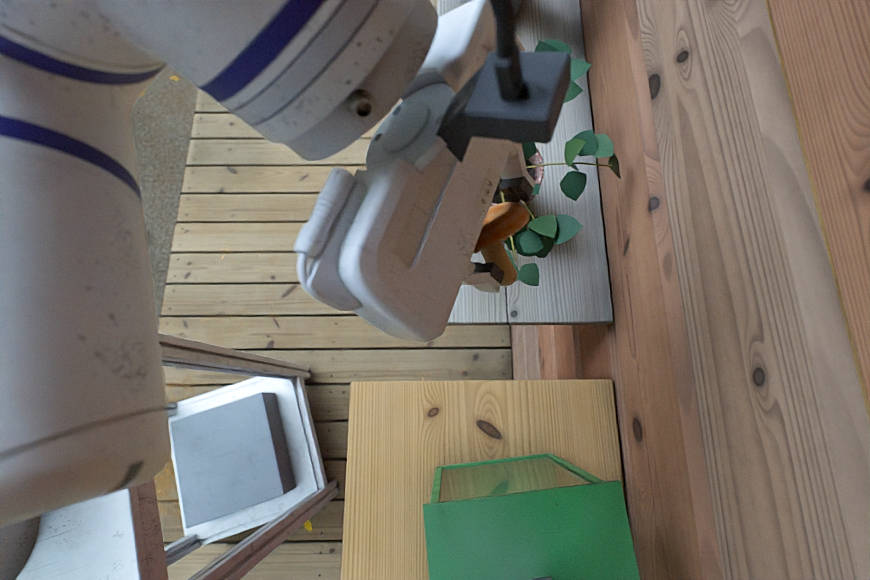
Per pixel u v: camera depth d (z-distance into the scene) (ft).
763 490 1.006
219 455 3.785
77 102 0.534
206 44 0.467
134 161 0.640
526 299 1.917
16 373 0.395
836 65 0.812
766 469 0.996
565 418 1.849
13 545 1.620
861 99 0.764
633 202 1.695
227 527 3.935
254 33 0.460
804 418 0.890
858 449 0.802
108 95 0.569
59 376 0.418
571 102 2.185
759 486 1.019
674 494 1.401
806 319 0.888
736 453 1.099
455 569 1.005
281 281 5.053
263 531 2.748
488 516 1.060
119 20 0.469
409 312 0.697
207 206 5.294
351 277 0.631
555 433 1.833
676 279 1.443
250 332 4.894
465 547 1.004
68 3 0.440
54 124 0.501
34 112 0.489
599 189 2.065
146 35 0.477
